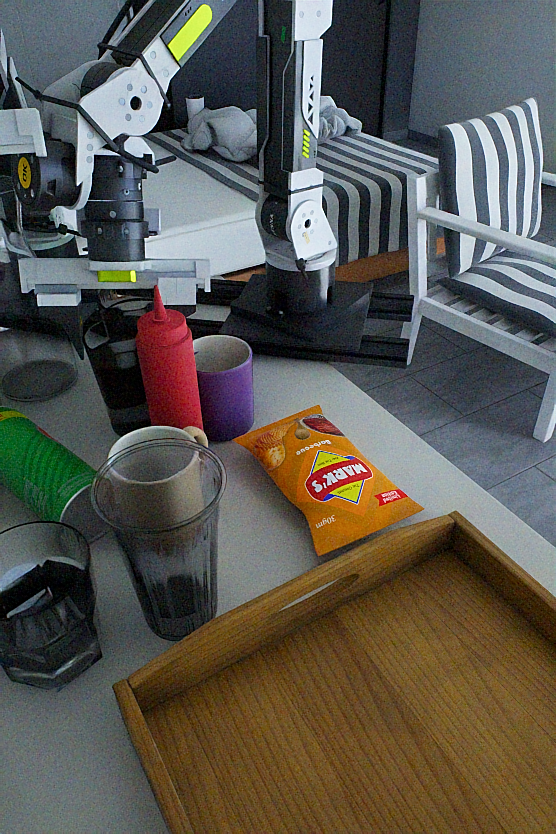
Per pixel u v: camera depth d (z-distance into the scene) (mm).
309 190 773
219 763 434
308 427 666
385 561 534
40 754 449
